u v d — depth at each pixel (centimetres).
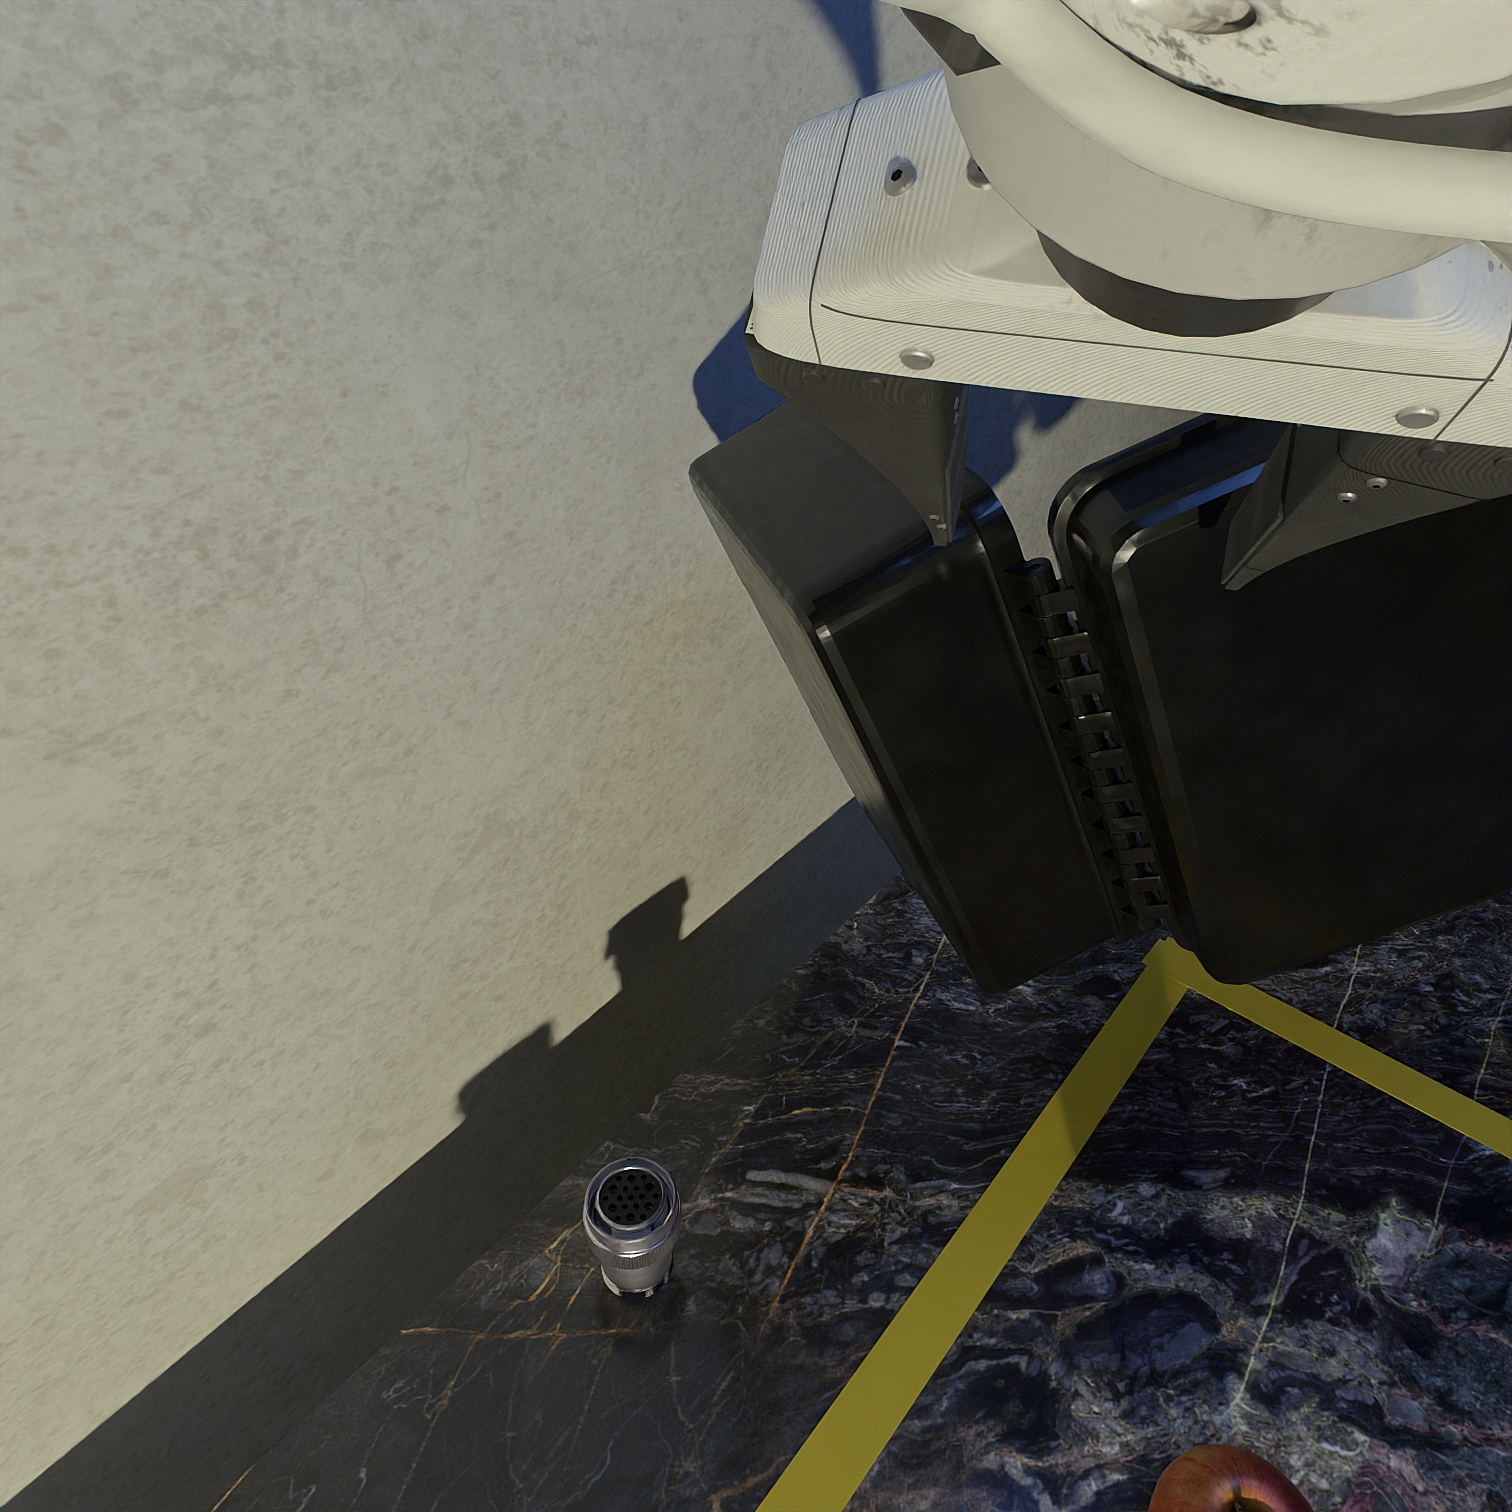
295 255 36.1
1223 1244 56.7
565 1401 50.1
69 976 39.9
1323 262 11.4
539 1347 52.0
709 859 73.7
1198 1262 55.9
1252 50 9.0
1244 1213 58.1
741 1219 57.4
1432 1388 51.2
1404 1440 49.3
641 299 48.9
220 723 40.7
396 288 39.4
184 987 44.1
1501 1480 48.1
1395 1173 60.2
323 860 47.2
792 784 78.9
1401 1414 50.2
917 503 26.4
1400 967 72.5
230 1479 59.2
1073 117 9.8
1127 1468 48.2
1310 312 15.0
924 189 16.5
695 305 51.7
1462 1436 49.5
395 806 49.3
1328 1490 47.7
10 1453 46.5
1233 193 9.5
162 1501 55.5
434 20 36.6
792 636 39.6
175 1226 48.8
